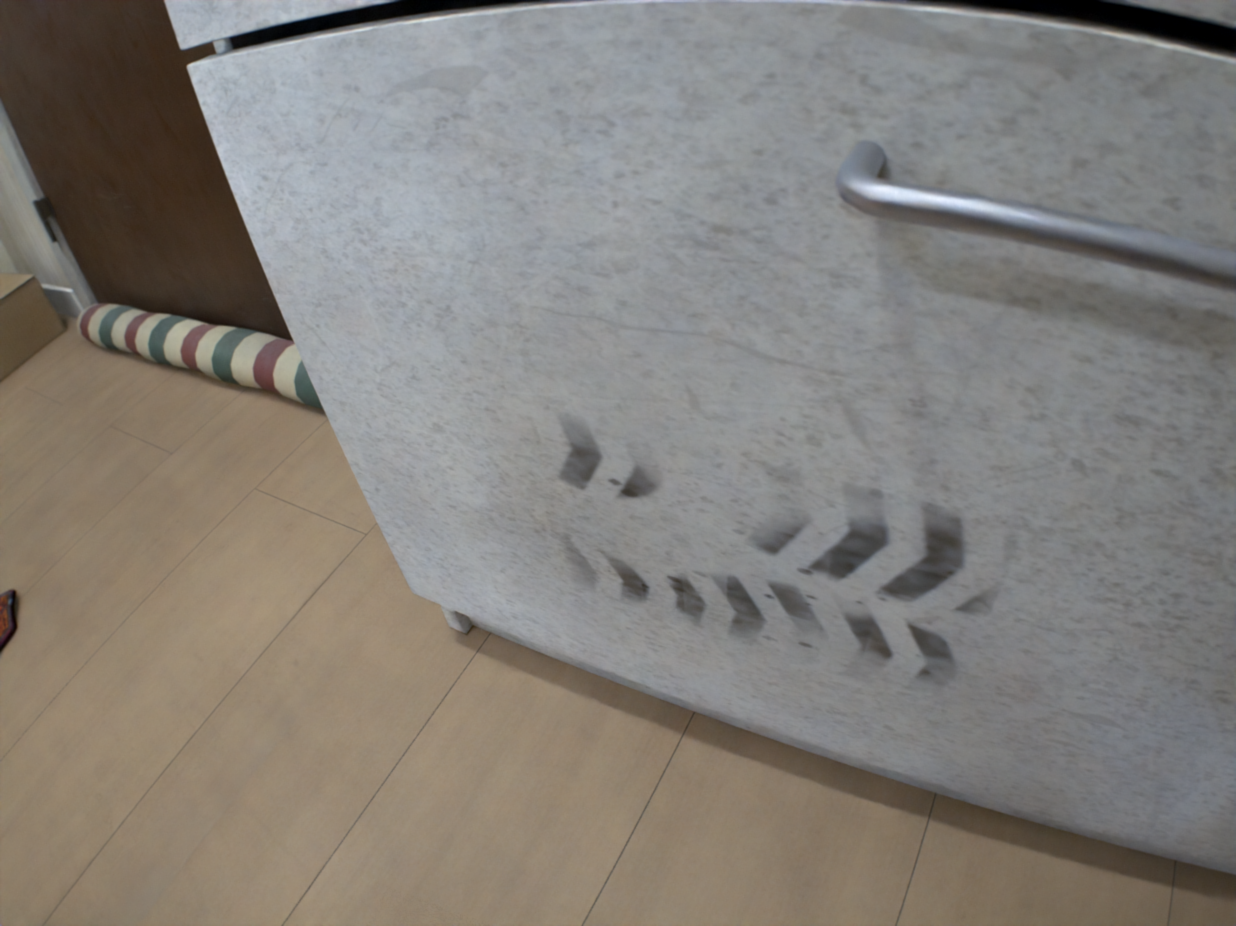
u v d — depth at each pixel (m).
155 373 1.062
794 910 0.433
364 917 0.455
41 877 0.475
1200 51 0.131
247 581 0.707
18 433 1.005
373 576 0.693
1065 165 0.169
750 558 0.346
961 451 0.249
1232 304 0.166
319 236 0.333
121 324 1.076
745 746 0.526
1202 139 0.144
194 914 0.457
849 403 0.260
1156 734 0.290
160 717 0.592
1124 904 0.387
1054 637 0.285
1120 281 0.181
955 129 0.178
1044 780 0.356
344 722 0.577
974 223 0.160
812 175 0.209
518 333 0.316
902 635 0.331
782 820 0.480
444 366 0.356
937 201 0.163
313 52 0.257
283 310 0.391
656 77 0.209
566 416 0.339
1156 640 0.257
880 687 0.367
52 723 0.592
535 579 0.459
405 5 0.384
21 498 0.871
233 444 0.885
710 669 0.434
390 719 0.576
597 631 0.467
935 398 0.240
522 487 0.396
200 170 0.815
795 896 0.440
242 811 0.521
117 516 0.811
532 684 0.588
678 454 0.321
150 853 0.494
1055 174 0.172
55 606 0.709
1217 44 0.292
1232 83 0.131
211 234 0.897
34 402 1.072
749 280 0.245
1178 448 0.203
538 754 0.541
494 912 0.454
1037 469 0.237
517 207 0.269
